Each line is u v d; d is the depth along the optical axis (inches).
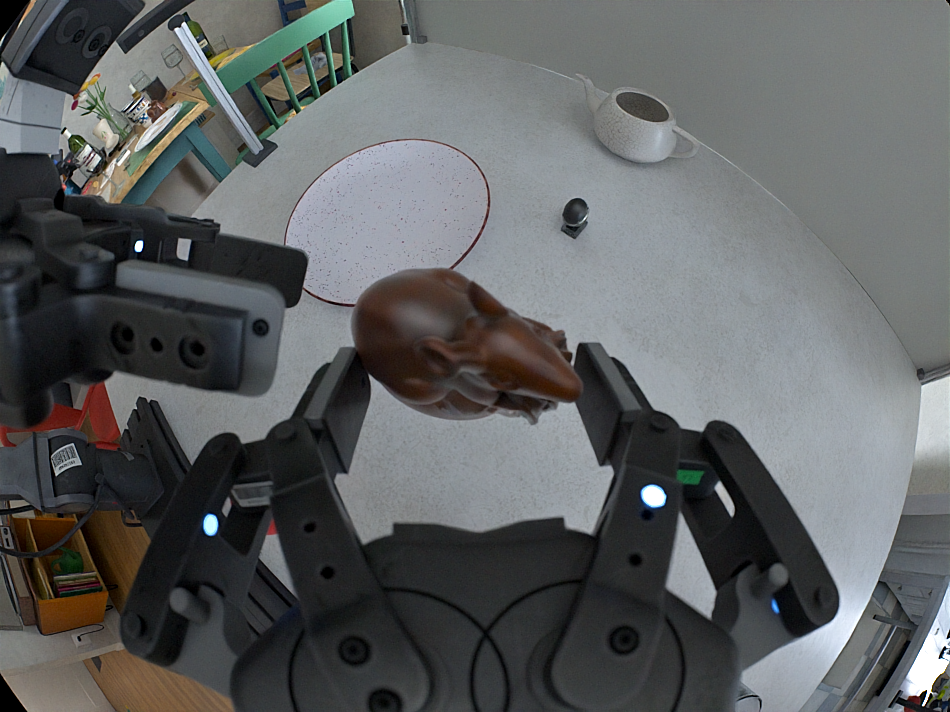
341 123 18.37
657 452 2.61
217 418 13.03
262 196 16.81
